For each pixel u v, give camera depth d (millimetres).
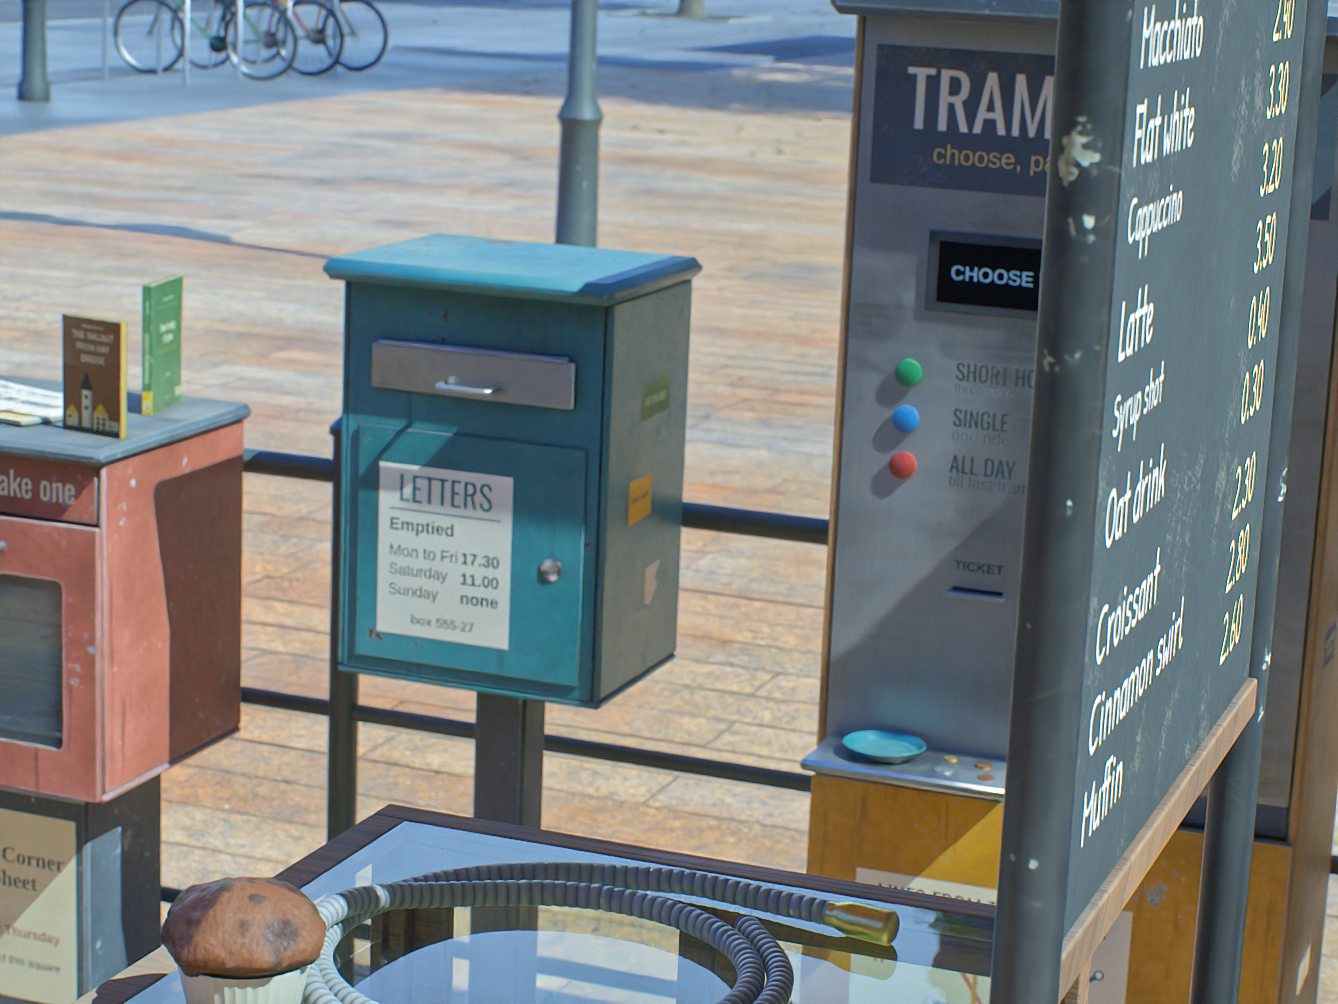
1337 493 3421
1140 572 1311
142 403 4179
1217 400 1457
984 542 3514
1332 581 3477
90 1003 1329
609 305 3740
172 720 4219
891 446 3534
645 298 3842
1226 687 1600
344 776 4431
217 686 4337
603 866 1510
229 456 4289
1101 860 1304
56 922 4269
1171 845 3486
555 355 3781
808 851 3663
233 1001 1276
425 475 3879
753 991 1352
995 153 3416
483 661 3902
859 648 3600
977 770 3503
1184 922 3499
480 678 3913
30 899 4278
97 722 4026
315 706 4433
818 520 4079
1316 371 3327
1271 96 1509
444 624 3912
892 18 3430
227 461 4285
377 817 1610
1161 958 3518
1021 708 1169
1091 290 1126
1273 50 1498
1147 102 1201
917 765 3513
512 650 3882
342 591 3965
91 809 4222
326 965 1355
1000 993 1196
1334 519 3423
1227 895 1713
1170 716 1435
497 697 4045
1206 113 1334
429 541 3896
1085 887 1275
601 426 3779
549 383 3783
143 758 4151
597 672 3847
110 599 4013
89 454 3926
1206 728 1550
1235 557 1575
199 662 4275
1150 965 3525
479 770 4078
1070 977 1241
